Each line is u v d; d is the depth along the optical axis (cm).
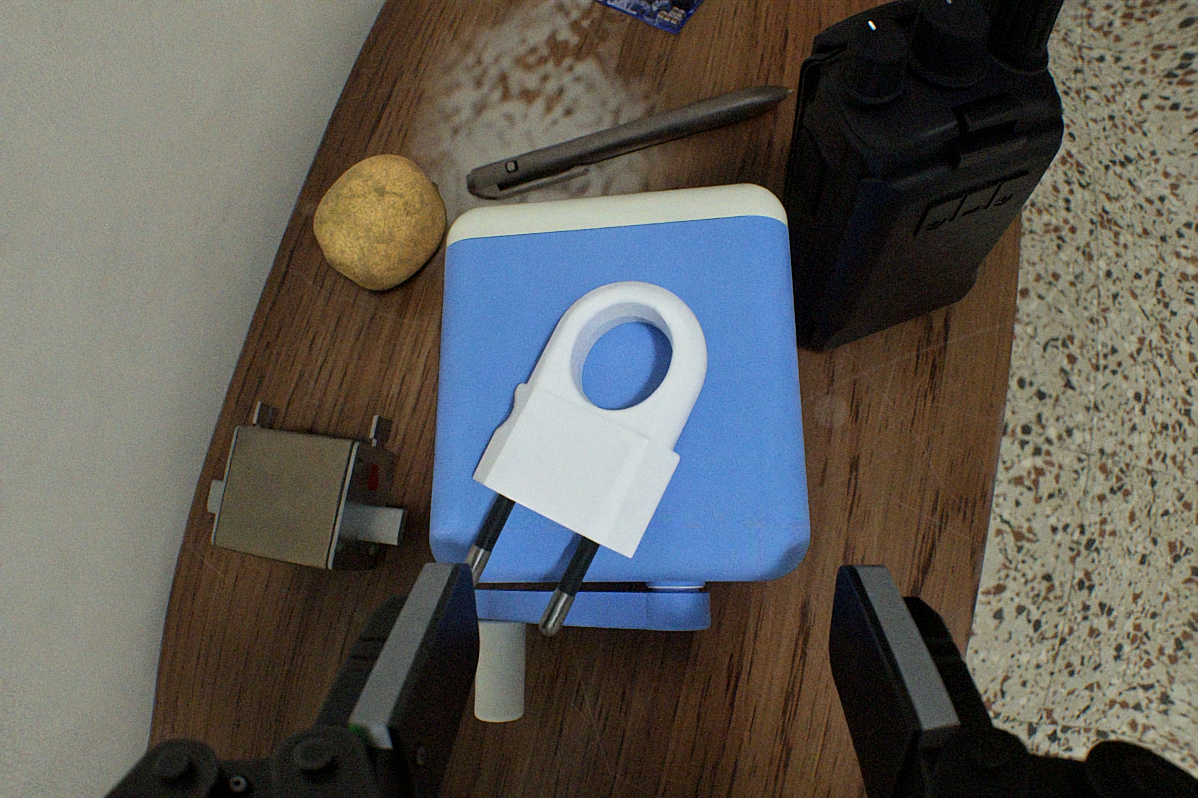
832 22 28.1
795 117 17.2
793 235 21.2
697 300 14.3
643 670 23.3
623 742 22.8
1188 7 109.9
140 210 22.9
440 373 15.2
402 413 26.9
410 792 8.8
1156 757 6.9
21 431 19.3
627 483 12.3
